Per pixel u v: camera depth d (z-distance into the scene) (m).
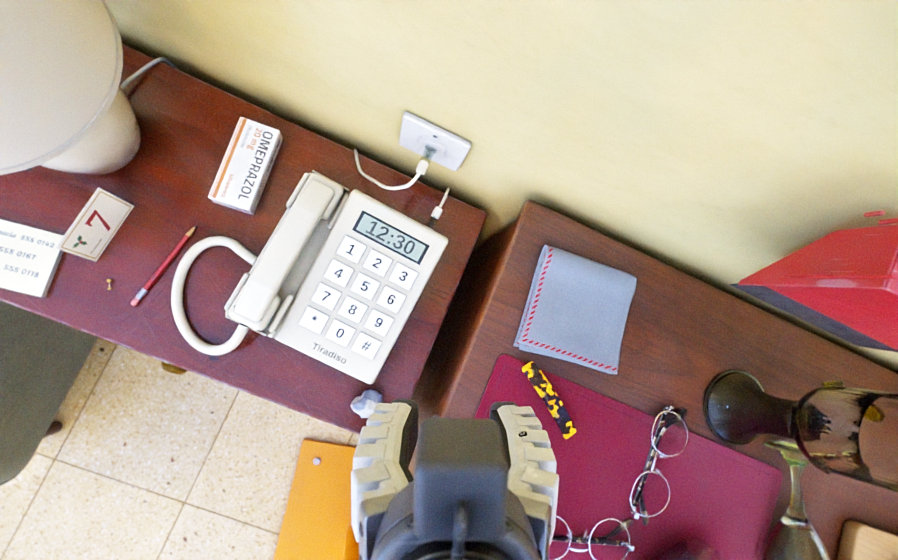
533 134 0.439
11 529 1.125
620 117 0.365
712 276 0.595
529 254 0.542
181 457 1.211
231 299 0.539
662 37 0.279
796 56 0.256
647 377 0.555
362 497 0.149
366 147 0.637
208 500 1.213
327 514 1.253
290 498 1.239
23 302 0.533
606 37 0.295
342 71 0.466
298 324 0.563
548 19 0.300
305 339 0.565
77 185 0.556
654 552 0.531
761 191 0.385
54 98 0.359
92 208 0.520
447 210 0.642
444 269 0.633
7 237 0.530
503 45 0.339
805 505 0.578
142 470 1.191
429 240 0.576
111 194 0.533
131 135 0.528
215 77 0.610
